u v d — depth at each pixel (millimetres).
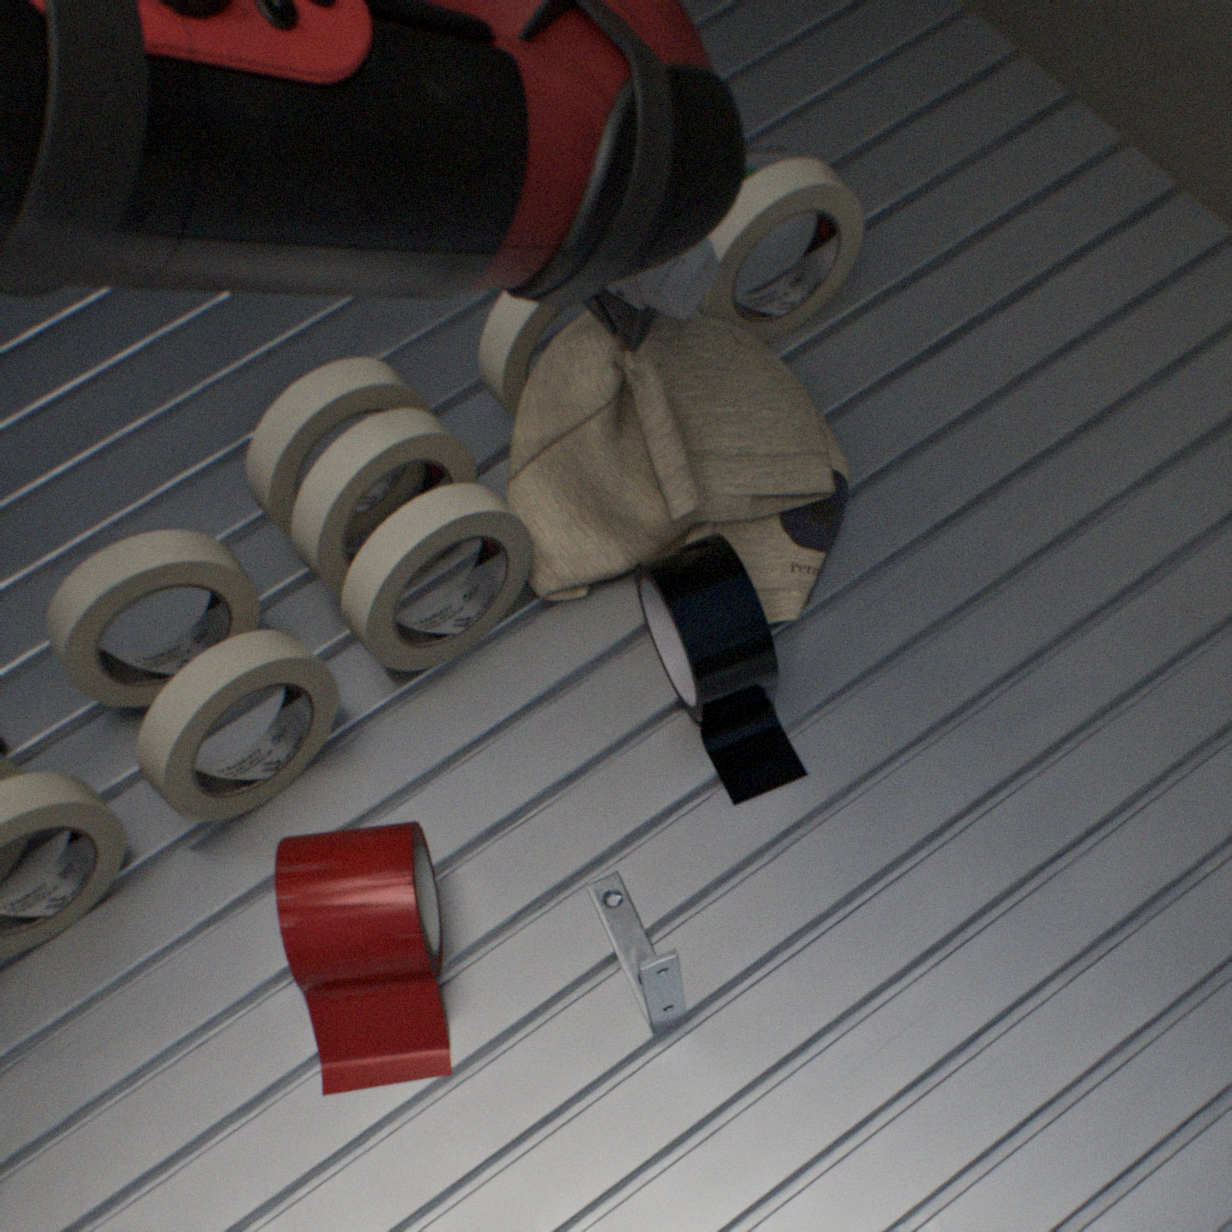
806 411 996
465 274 533
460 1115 923
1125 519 1055
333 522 955
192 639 1008
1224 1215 896
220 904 970
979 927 971
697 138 567
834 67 1195
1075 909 961
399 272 515
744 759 998
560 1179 909
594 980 963
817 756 999
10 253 430
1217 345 1103
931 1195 904
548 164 522
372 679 1022
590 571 1027
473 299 1126
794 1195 905
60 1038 943
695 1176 909
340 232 484
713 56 1201
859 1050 933
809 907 964
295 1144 918
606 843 980
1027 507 1059
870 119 1177
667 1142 916
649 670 1021
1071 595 1036
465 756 1016
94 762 1005
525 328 990
